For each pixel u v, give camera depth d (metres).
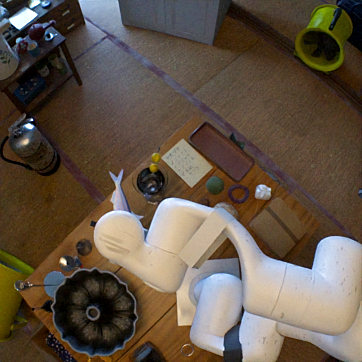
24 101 1.650
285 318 0.343
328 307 0.321
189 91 1.921
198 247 0.396
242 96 1.921
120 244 0.393
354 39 2.072
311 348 1.402
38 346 1.191
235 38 2.103
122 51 2.034
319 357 1.382
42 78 1.773
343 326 0.315
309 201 1.691
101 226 0.395
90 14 2.183
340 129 1.866
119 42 2.065
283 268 0.365
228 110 1.880
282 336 0.492
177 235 0.406
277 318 0.349
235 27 2.147
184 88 1.928
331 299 0.324
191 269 0.876
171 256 0.399
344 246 0.361
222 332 0.537
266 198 0.950
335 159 1.788
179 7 1.811
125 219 0.401
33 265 1.526
